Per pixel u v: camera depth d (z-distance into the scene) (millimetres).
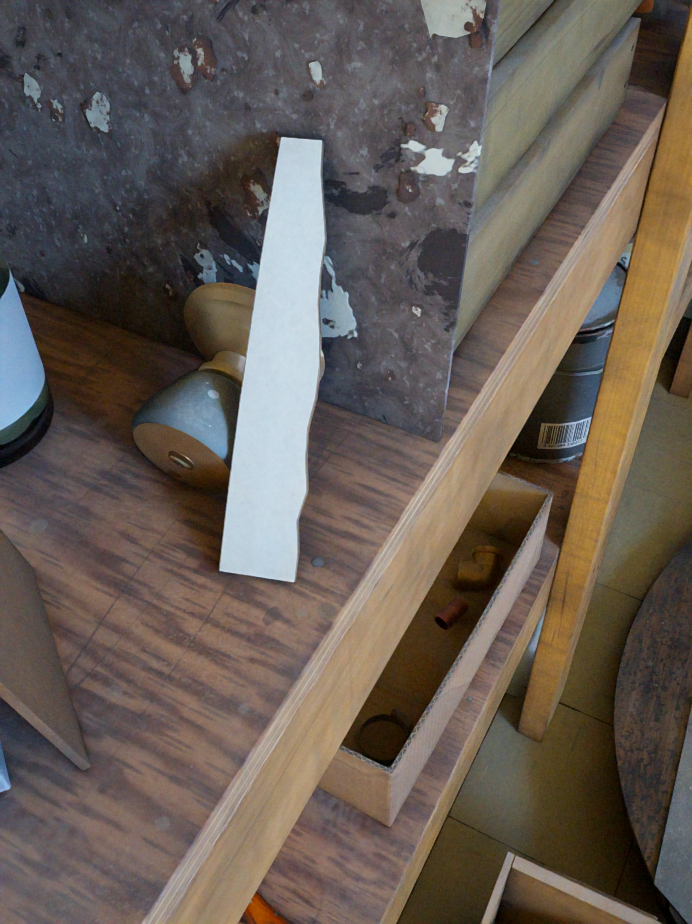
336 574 398
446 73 341
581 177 597
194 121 407
